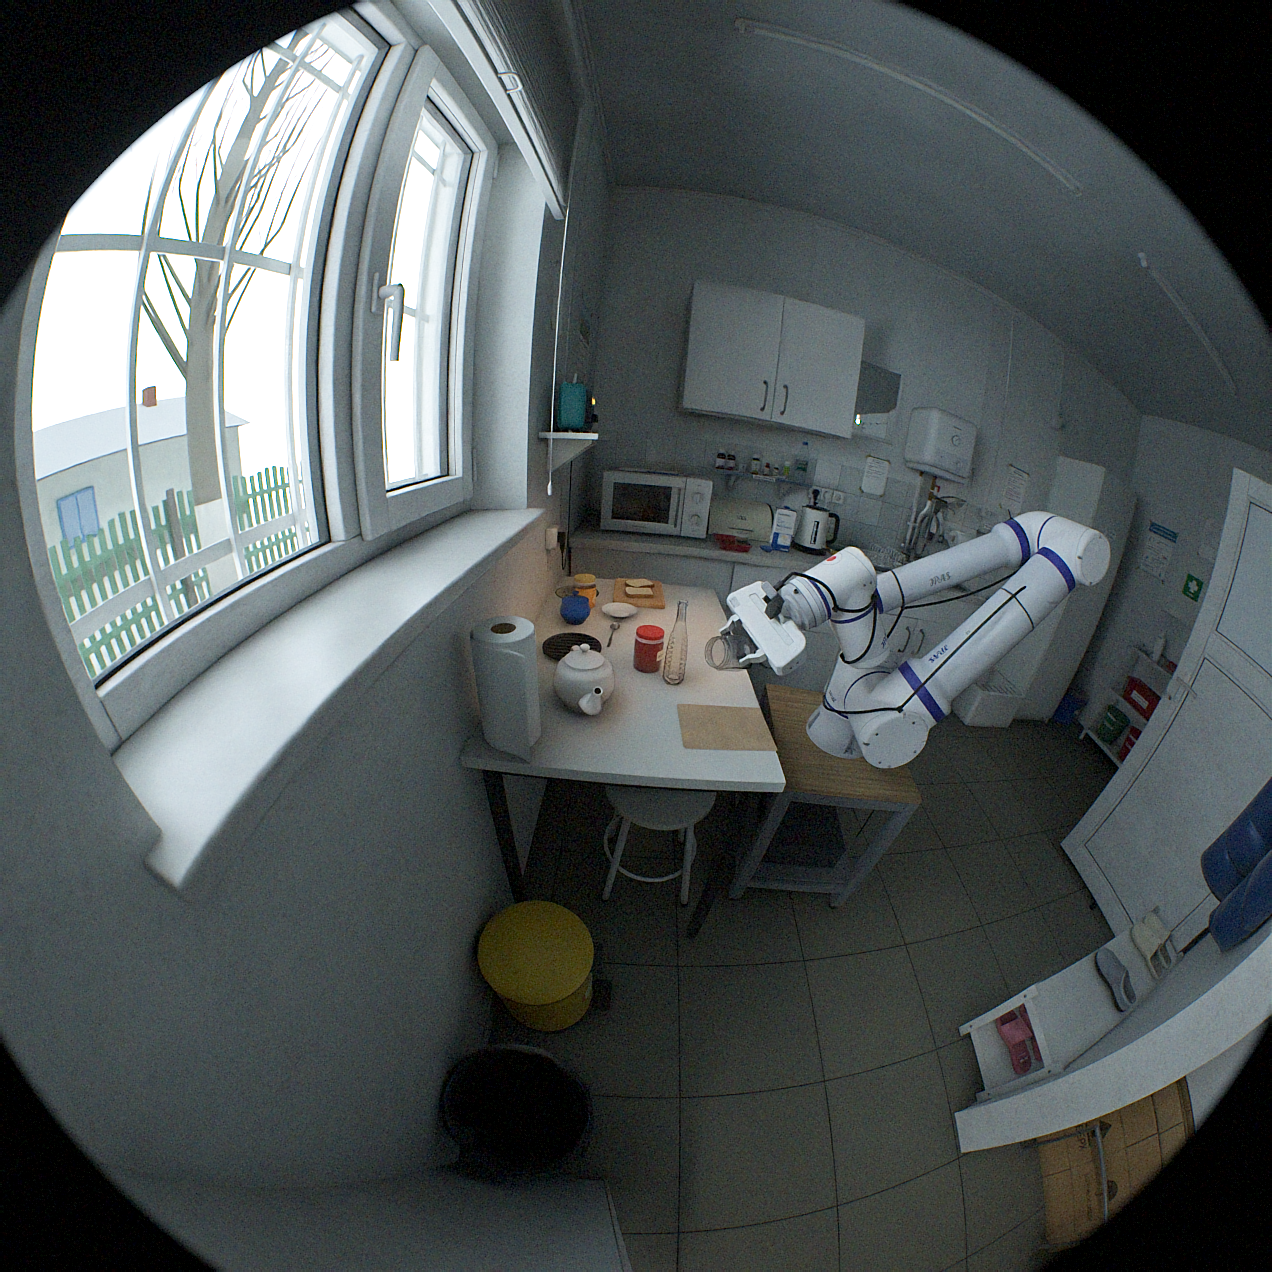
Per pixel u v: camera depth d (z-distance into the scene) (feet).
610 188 3.725
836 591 2.255
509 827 2.835
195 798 0.578
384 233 1.054
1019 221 1.604
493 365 2.630
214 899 0.594
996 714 6.958
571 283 3.210
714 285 4.186
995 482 5.989
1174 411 2.583
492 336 2.497
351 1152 0.676
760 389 4.994
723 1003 3.083
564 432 3.389
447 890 2.134
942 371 5.056
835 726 3.385
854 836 4.841
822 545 5.881
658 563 5.621
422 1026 1.587
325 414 1.381
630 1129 2.046
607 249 4.531
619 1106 2.226
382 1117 0.976
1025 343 4.221
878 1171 1.393
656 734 2.635
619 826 4.903
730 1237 1.106
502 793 2.630
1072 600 5.638
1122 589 5.957
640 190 3.817
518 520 2.868
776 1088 2.319
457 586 1.756
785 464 6.243
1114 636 6.336
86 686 0.484
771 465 6.438
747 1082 2.397
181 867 0.441
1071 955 2.662
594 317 4.866
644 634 3.112
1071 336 3.436
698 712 2.858
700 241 4.379
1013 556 2.219
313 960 0.922
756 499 6.777
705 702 2.977
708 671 3.356
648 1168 1.735
